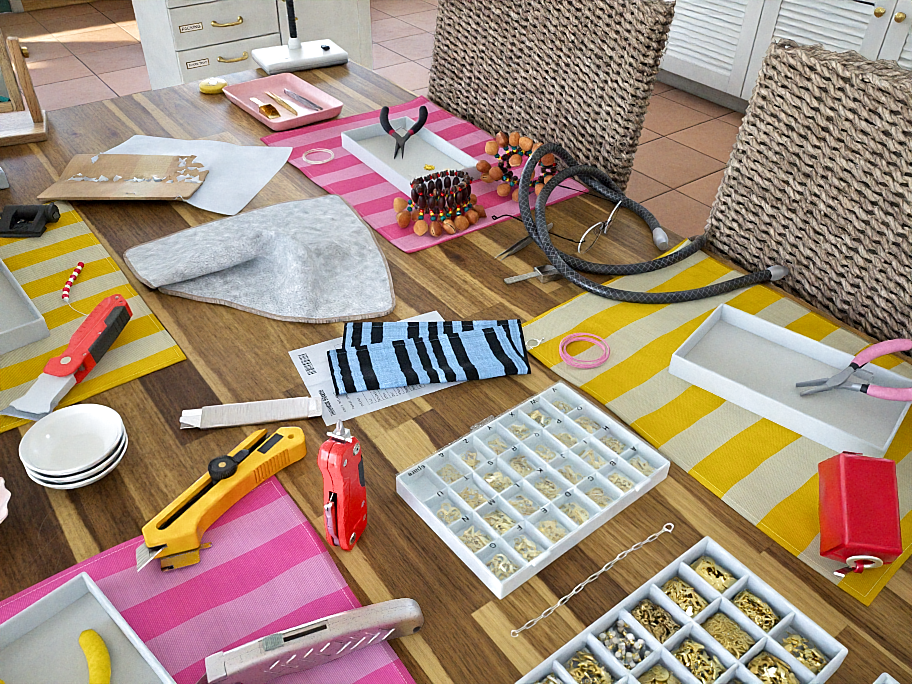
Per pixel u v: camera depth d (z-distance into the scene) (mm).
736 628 581
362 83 1477
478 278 959
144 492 683
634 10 1066
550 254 955
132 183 1125
